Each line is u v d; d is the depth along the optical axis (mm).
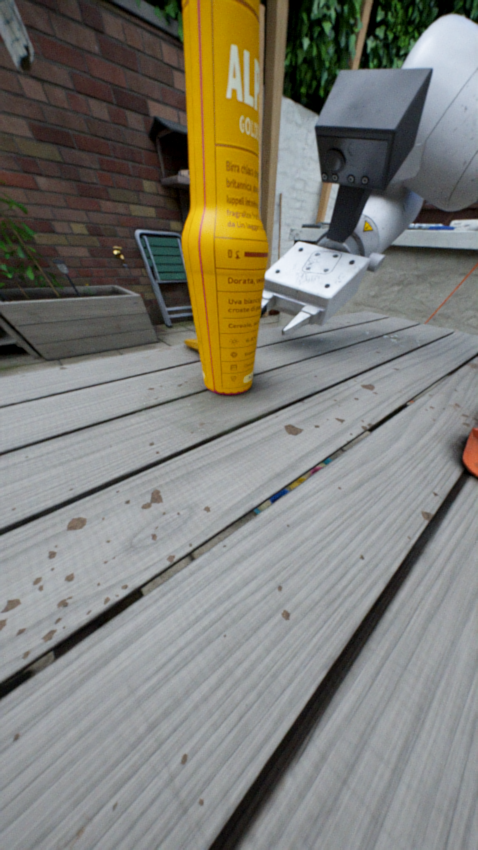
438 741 67
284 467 146
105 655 77
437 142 170
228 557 103
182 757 62
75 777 59
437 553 109
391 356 314
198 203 99
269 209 1981
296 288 227
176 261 1928
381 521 120
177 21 1153
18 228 1306
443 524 121
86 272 1701
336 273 220
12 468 134
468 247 875
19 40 845
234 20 65
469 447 163
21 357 1595
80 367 237
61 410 179
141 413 182
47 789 58
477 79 147
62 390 201
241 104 77
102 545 103
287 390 224
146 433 164
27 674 459
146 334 1844
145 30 1128
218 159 86
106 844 53
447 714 71
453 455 164
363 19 1519
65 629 81
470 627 88
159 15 1112
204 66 71
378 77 129
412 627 87
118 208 1543
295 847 54
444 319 1077
